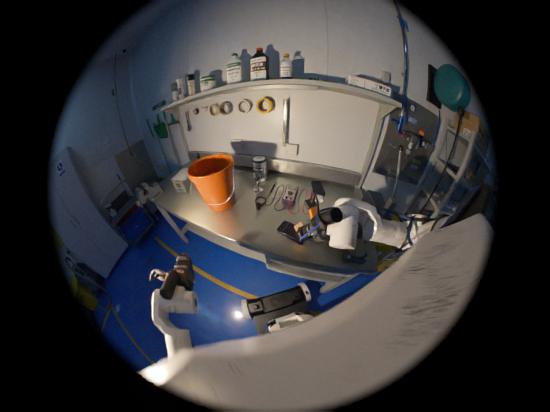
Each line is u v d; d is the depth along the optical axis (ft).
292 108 2.451
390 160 2.332
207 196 2.104
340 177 2.936
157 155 5.227
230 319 2.600
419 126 1.521
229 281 3.616
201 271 3.771
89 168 1.881
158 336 1.336
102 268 1.745
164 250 4.167
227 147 3.583
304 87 1.628
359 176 2.735
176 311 0.575
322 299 3.083
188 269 1.120
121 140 3.493
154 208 5.155
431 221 0.516
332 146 2.679
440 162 1.407
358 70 1.522
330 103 2.134
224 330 2.278
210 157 2.412
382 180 2.718
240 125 3.045
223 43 1.731
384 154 2.326
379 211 1.218
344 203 0.932
